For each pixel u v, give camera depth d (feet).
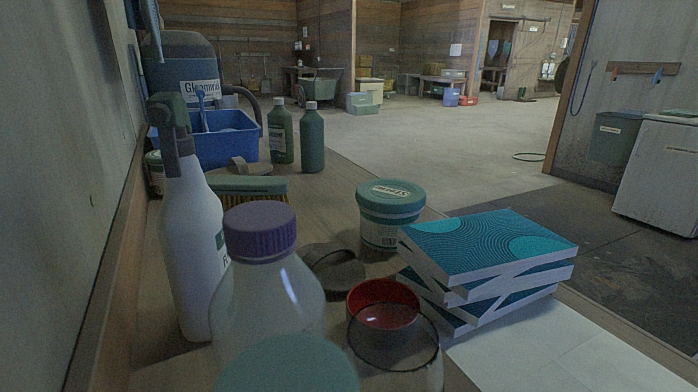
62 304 0.932
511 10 28.642
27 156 0.890
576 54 10.683
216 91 4.486
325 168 3.351
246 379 0.332
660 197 7.973
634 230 8.286
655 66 8.991
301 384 0.328
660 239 7.889
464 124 20.919
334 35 25.615
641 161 8.186
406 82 34.829
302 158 3.162
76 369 0.873
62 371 0.860
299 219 2.316
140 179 2.334
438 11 31.598
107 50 2.449
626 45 9.530
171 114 0.981
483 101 31.463
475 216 1.712
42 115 1.041
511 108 27.468
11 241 0.739
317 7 27.478
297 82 33.860
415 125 20.465
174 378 1.178
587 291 6.116
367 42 35.952
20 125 0.883
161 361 1.242
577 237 7.937
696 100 8.442
